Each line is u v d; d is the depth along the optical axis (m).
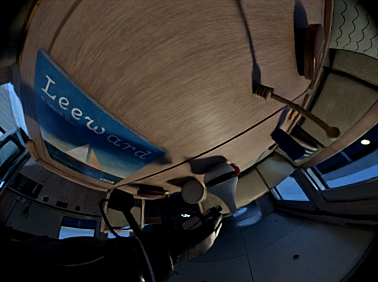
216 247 0.907
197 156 0.171
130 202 0.055
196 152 0.155
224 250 0.735
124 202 0.051
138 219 0.487
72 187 0.619
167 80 0.064
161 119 0.090
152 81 0.061
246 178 0.920
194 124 0.108
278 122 0.179
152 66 0.052
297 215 0.507
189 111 0.093
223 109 0.102
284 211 0.887
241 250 0.575
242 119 0.125
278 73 0.074
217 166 0.213
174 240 0.053
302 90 0.109
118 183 0.188
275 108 0.129
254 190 0.781
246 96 0.095
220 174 0.188
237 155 0.234
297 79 0.083
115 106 0.062
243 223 1.561
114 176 0.142
